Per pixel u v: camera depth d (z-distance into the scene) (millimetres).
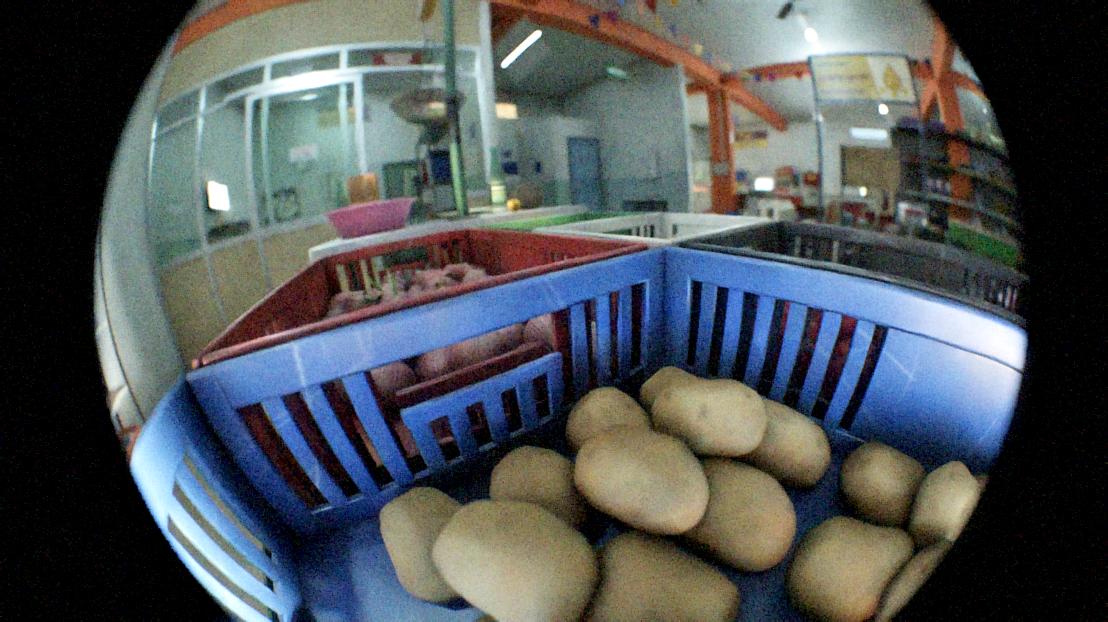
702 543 101
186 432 55
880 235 301
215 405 79
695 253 221
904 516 56
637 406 189
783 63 3458
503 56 3810
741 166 8813
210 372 78
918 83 1914
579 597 70
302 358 108
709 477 124
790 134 7053
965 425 55
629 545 96
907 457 82
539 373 195
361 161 1858
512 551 80
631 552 92
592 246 324
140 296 690
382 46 1686
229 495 67
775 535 83
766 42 2930
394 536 103
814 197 3917
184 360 1167
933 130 1632
